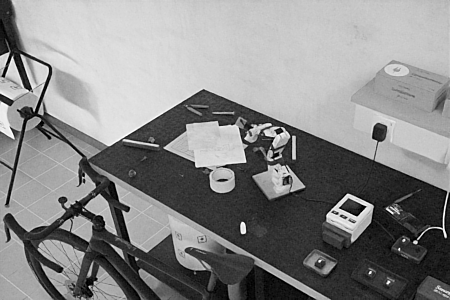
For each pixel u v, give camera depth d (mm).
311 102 2377
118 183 2258
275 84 2449
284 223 2038
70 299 2906
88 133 3852
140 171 2266
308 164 2297
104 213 3393
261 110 2605
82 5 3017
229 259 1899
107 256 2196
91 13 3008
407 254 1892
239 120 2154
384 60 2032
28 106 3302
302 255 1921
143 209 3419
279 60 2353
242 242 1967
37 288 2961
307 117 2443
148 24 2759
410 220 2027
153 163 2305
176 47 2726
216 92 2734
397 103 1846
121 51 3037
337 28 2079
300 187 2165
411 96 1814
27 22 3494
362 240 1973
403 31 1917
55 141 3949
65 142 3658
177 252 2772
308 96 2368
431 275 1853
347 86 2207
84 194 3525
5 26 3534
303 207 2102
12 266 3077
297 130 2479
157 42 2796
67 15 3165
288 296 2667
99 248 2185
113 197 2470
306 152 2358
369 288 1812
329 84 2258
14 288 2962
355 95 1884
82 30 3158
